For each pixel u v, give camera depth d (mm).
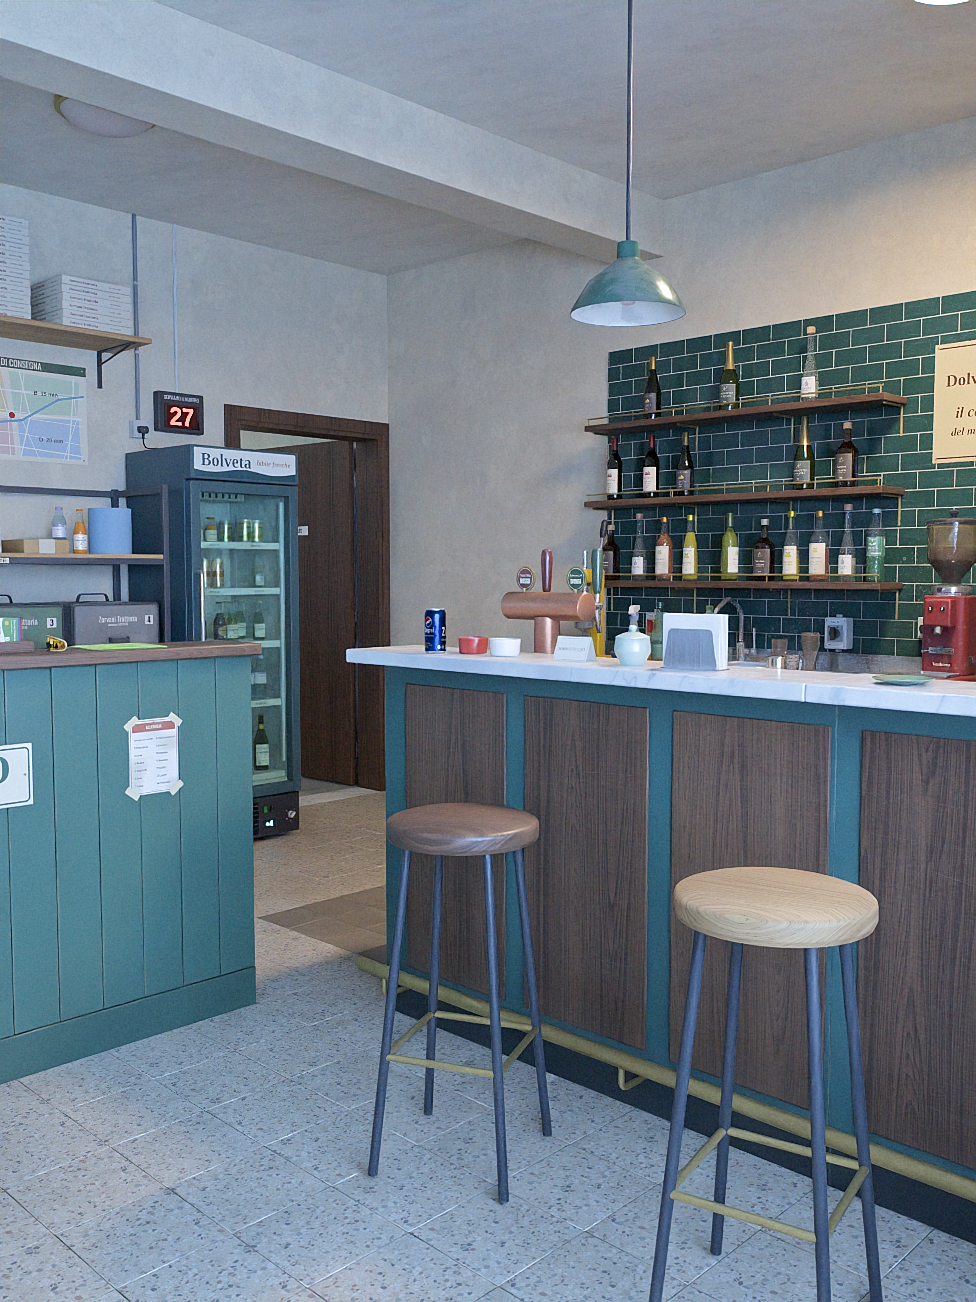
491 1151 2635
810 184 4882
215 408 6006
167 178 5107
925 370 4568
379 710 6907
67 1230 2319
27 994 3018
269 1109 2840
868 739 2353
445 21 3649
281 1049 3197
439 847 2389
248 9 3571
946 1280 2156
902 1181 2370
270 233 5937
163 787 3267
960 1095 2256
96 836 3134
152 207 5514
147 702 3225
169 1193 2458
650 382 5333
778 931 1800
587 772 2879
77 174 5056
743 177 5092
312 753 7333
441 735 3246
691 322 5330
